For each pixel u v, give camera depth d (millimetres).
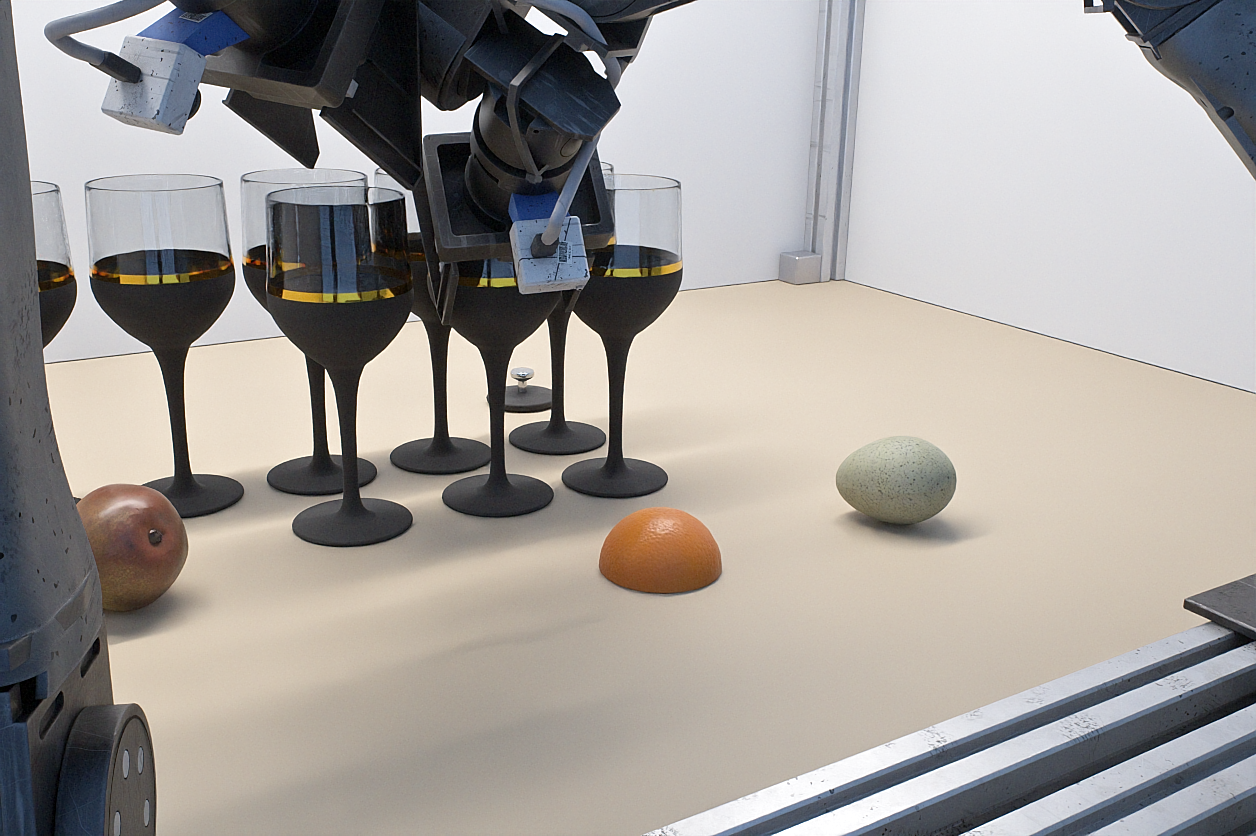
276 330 1271
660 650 665
